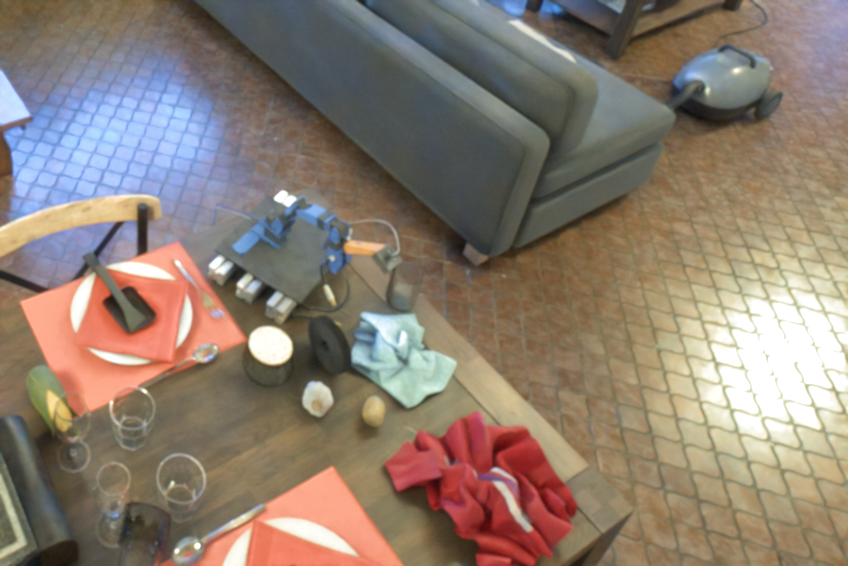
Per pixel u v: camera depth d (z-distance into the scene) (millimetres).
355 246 1633
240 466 1464
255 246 1842
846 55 3972
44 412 1503
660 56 3948
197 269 1842
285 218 1780
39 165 3247
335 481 1443
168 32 4084
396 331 1662
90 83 3714
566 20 4220
